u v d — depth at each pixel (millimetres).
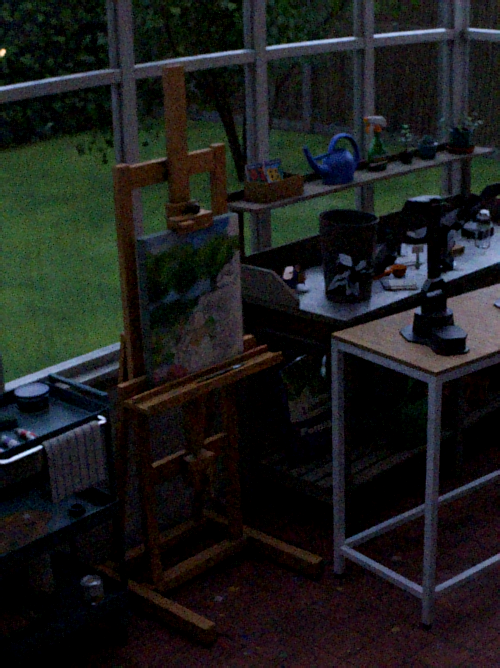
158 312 3498
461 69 5033
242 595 4034
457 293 4441
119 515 3594
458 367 3464
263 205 4029
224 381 3697
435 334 3556
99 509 3466
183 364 3650
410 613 3921
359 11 4431
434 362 3472
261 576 4146
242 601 3999
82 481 3300
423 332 3636
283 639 3791
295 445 4416
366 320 4045
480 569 3915
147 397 3550
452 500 4411
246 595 4034
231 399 3982
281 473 4426
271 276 4047
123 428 3767
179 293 3542
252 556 4273
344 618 3899
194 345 3662
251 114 4165
